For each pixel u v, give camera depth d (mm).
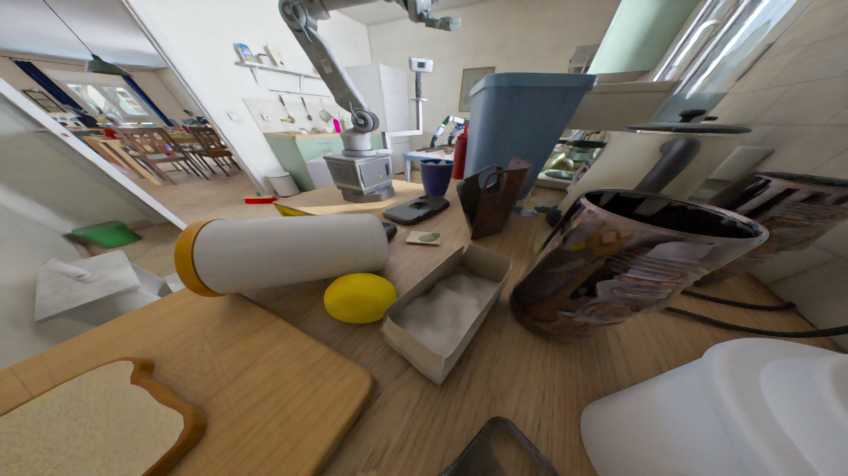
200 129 2801
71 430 105
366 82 2628
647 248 91
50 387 130
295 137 2003
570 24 1933
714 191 354
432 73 2737
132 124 4956
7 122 1181
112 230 1463
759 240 79
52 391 119
